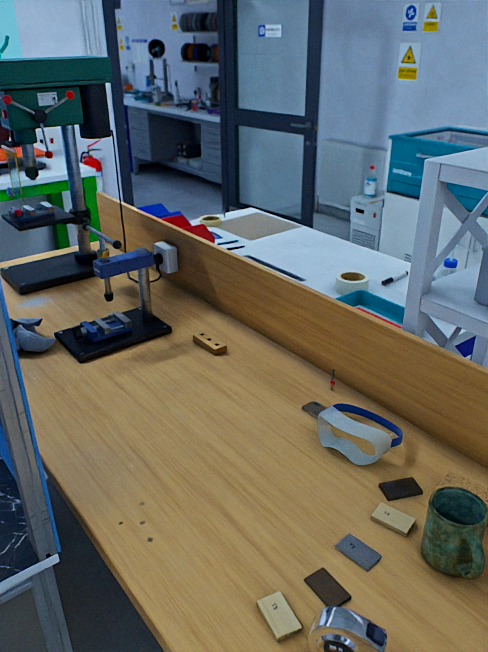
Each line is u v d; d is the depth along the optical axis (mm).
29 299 1848
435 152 3644
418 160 3761
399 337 1208
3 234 4135
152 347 1564
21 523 1004
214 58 6554
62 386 1396
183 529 993
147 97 6955
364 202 4392
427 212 1102
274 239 2361
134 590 885
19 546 959
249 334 1626
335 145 5332
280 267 2083
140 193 6617
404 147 3819
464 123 4360
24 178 3380
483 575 904
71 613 1848
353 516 1016
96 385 1398
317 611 777
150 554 946
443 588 884
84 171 3552
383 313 1730
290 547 956
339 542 959
